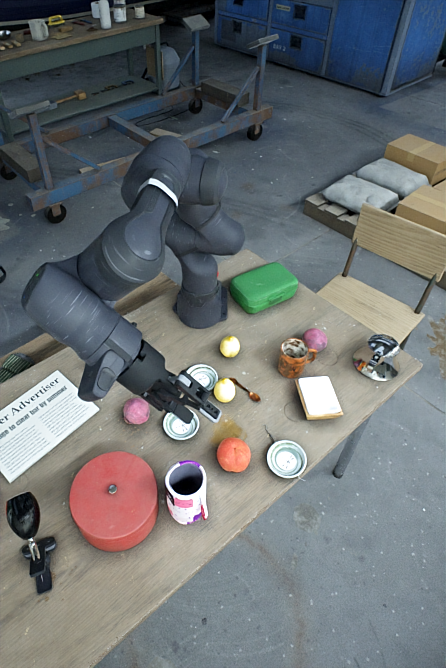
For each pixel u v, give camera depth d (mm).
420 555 1671
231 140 4163
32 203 3067
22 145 3665
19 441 1233
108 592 977
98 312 659
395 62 4465
